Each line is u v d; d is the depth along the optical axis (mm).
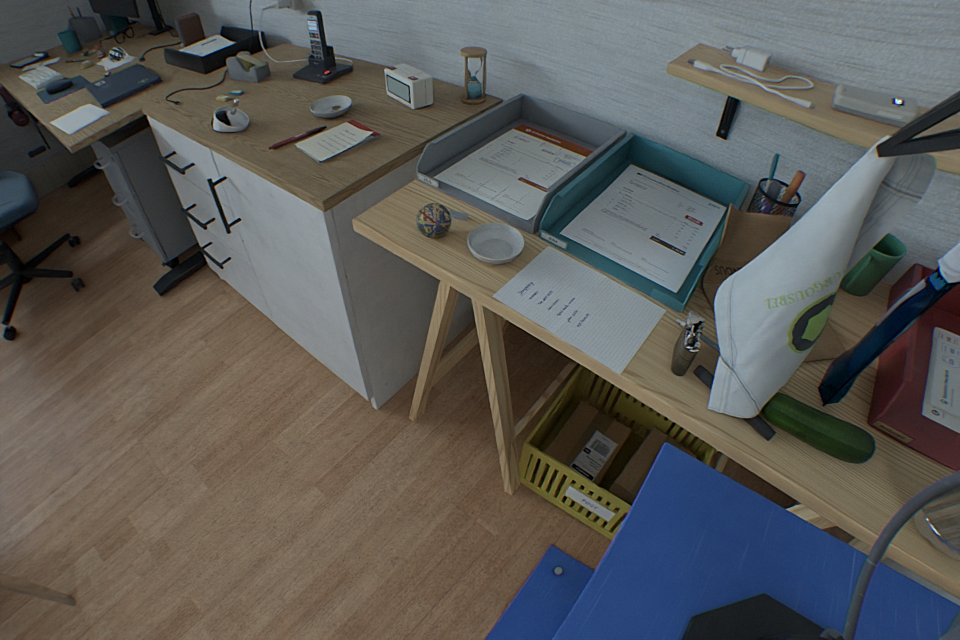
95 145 1565
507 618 1025
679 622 412
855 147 649
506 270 739
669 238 771
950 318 638
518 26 955
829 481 488
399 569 1125
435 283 1313
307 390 1474
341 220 919
